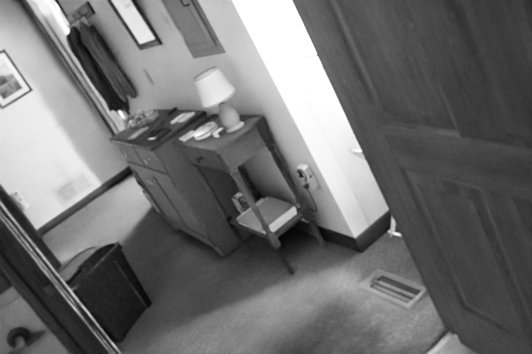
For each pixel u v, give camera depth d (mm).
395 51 1350
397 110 1501
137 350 3197
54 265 4667
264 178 3385
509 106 1136
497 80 1121
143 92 4277
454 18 1126
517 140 1185
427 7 1164
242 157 2804
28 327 1393
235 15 2456
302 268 3064
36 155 5939
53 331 1430
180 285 3591
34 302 1379
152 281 3837
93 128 6151
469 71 1176
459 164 1406
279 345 2622
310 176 2790
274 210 3128
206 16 2680
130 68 4162
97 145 6200
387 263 2734
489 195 1377
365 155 1900
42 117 5903
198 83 2701
